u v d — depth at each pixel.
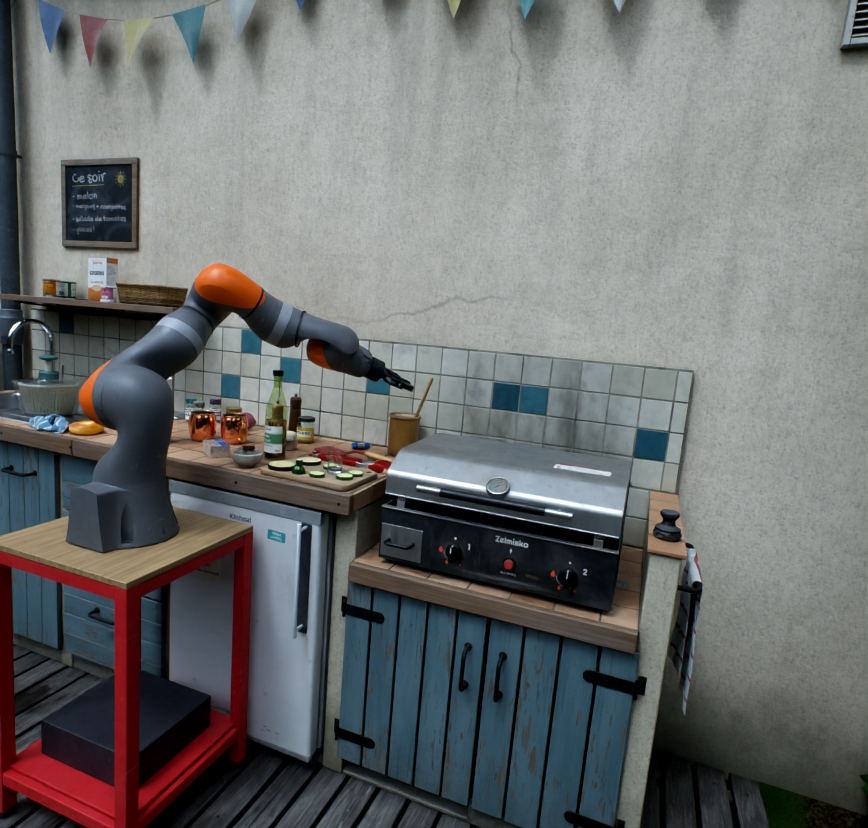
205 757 1.605
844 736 1.788
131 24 2.388
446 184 2.045
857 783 1.790
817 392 1.710
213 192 2.407
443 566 1.561
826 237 1.658
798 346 1.714
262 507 1.681
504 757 1.531
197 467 1.749
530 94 1.907
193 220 2.460
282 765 1.791
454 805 1.665
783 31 1.641
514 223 1.975
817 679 1.796
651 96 1.779
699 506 1.864
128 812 1.352
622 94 1.808
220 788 1.676
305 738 1.725
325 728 1.762
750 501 1.808
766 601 1.823
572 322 1.943
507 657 1.496
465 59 1.971
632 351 1.884
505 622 1.487
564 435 1.967
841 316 1.667
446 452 1.665
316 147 2.212
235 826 1.556
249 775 1.729
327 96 2.171
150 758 1.495
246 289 1.668
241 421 2.035
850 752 1.787
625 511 1.739
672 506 1.717
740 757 1.905
